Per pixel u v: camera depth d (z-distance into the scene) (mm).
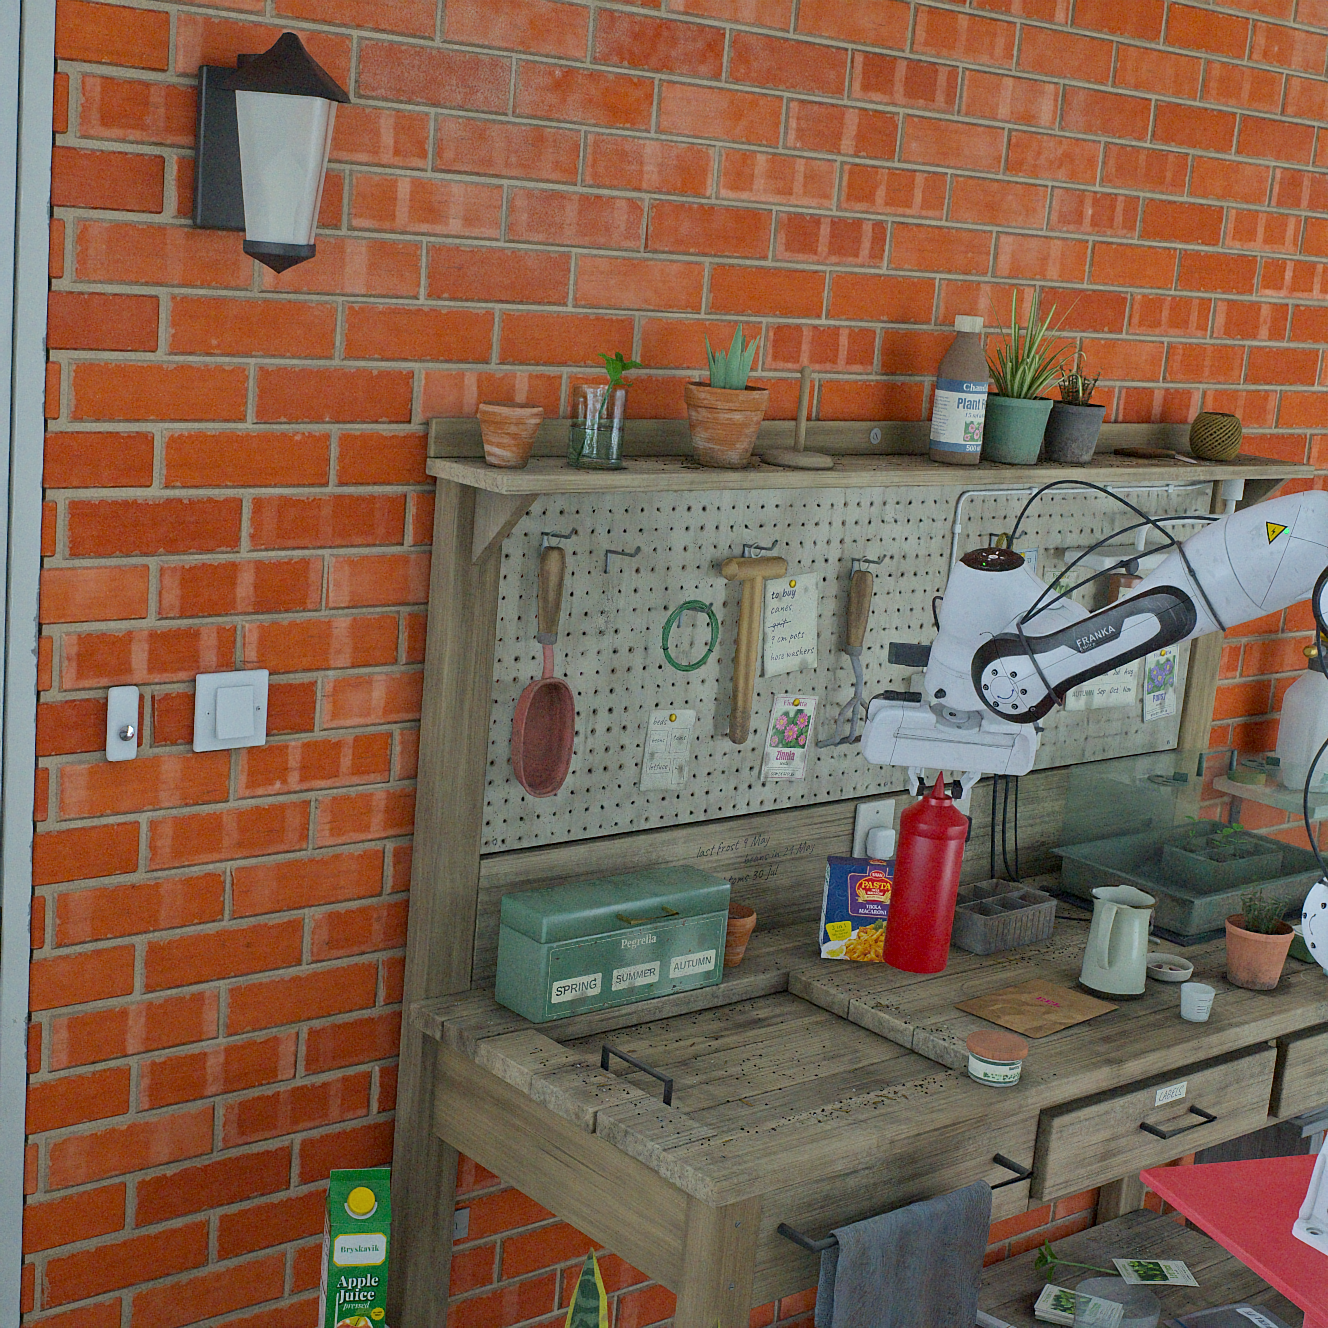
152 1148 2404
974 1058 2436
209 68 2159
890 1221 2268
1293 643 3677
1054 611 2342
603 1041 2540
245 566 2324
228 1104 2458
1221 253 3320
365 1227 2392
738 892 2854
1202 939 3011
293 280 2289
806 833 2915
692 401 2566
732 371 2562
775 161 2692
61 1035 2300
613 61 2499
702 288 2659
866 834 2980
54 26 2066
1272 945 2805
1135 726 3368
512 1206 2777
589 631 2607
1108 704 3307
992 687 2283
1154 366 3270
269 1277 2548
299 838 2444
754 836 2851
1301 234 3449
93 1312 2399
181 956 2376
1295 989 2847
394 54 2311
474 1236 2746
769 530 2766
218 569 2304
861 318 2847
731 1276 2202
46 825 2240
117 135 2129
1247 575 2161
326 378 2340
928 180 2873
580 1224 2379
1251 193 3336
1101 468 2987
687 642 2715
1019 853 3227
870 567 2902
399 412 2410
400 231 2363
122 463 2206
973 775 2511
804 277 2765
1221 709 3579
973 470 2815
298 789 2429
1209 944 3003
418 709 2513
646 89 2538
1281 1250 2139
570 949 2502
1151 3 3091
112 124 2123
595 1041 2538
